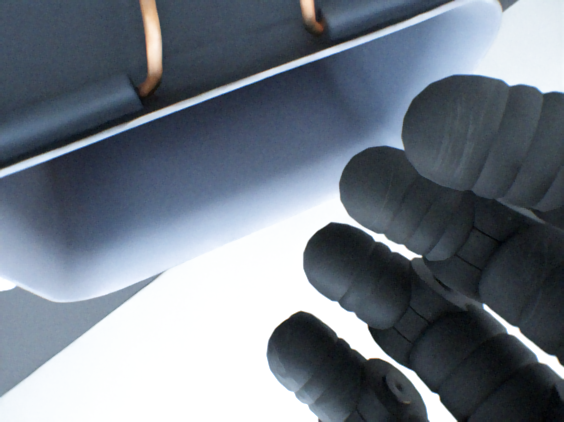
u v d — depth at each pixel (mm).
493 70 448
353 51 254
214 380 597
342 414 78
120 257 236
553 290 54
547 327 55
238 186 249
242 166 252
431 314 74
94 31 164
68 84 151
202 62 154
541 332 56
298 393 81
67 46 160
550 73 422
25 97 148
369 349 492
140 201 242
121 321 697
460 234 62
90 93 135
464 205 62
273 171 254
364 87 262
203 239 247
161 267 245
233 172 251
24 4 169
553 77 421
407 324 76
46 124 132
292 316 91
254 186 251
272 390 551
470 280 63
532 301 56
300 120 263
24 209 182
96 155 249
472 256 63
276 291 558
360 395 78
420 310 74
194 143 254
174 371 634
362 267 77
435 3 160
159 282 661
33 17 166
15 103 147
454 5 150
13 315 557
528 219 59
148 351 663
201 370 610
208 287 613
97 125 137
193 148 253
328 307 521
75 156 248
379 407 75
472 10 167
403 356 77
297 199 258
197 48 156
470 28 180
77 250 225
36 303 557
